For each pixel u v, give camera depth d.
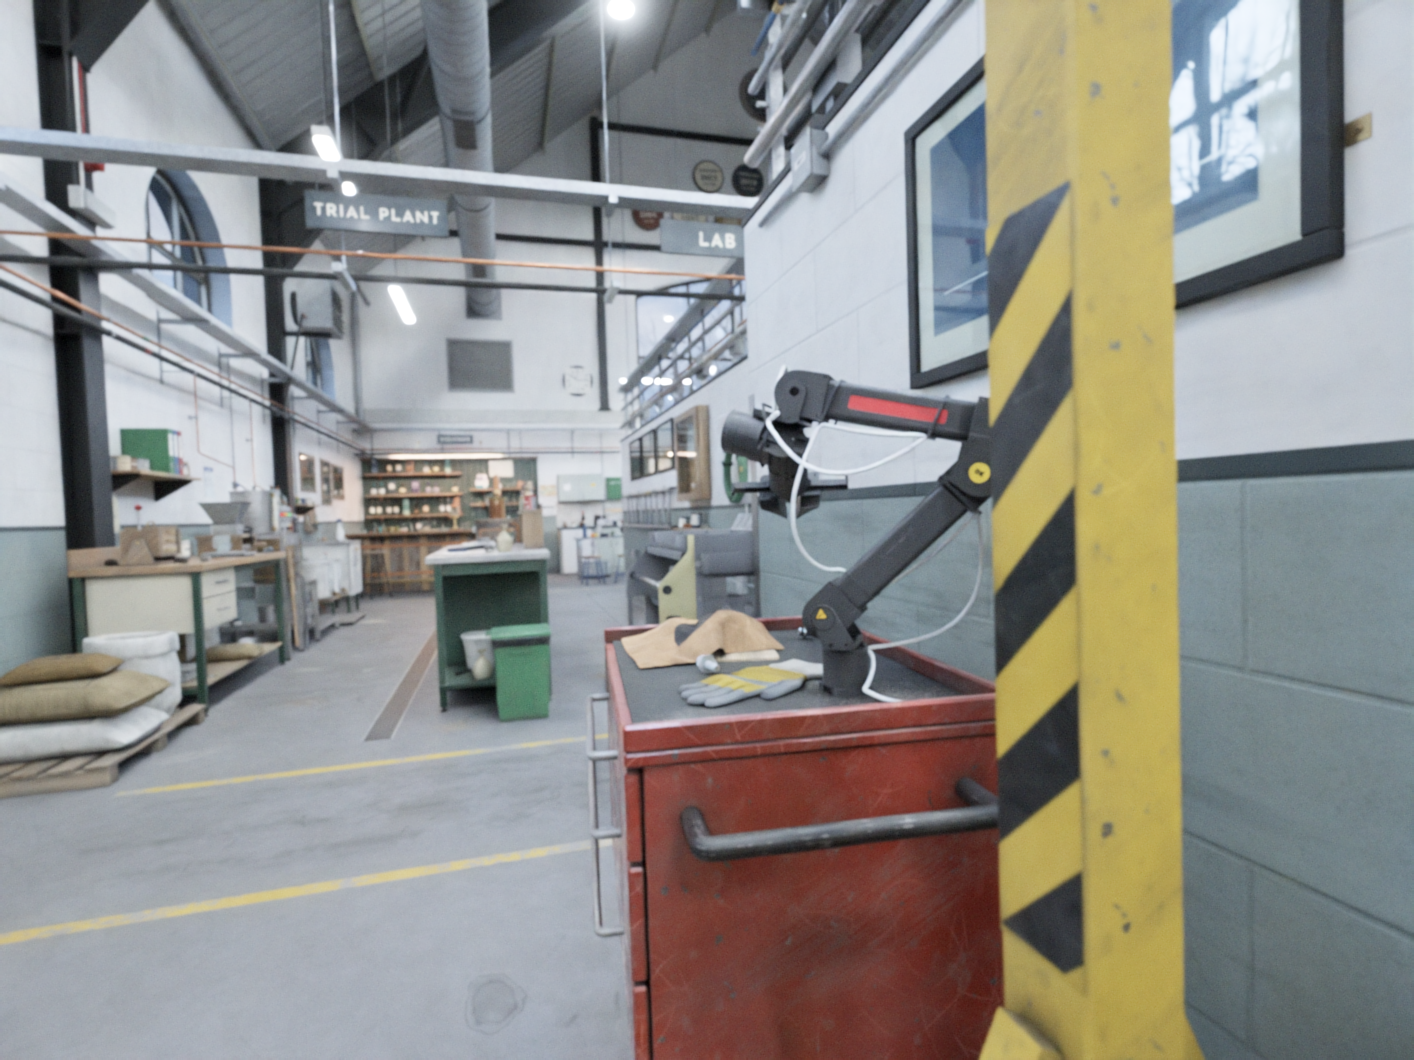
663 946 0.755
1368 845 0.709
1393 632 0.682
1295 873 0.777
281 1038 1.522
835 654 0.921
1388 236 0.673
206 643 5.049
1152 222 0.435
